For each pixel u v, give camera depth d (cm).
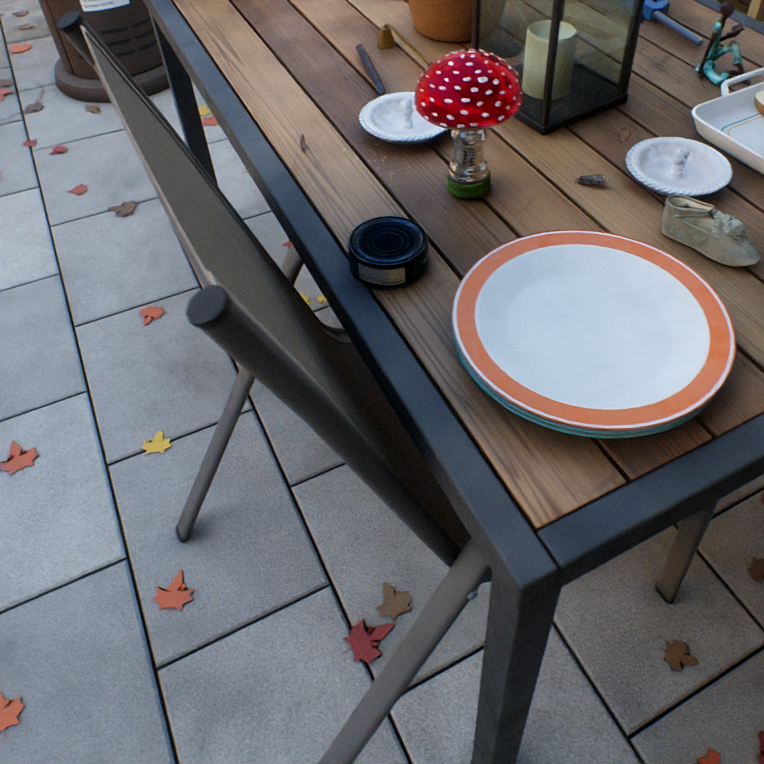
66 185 214.4
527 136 96.0
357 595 125.7
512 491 57.5
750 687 115.1
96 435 150.0
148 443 148.0
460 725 111.1
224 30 119.7
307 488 140.9
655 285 71.8
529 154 92.8
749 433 61.5
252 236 94.9
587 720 111.7
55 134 235.0
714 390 60.9
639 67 110.5
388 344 68.8
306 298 179.1
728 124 97.6
